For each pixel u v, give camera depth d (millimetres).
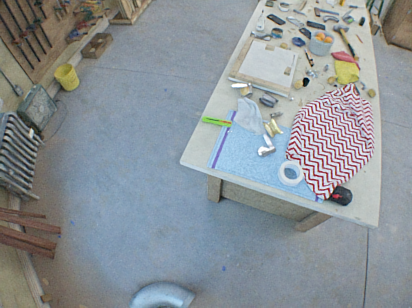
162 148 2196
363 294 1508
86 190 2013
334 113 1275
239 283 1627
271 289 1593
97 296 1588
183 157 1174
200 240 1794
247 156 1161
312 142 1183
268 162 1142
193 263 1711
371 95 1324
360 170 1105
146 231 1836
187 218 1881
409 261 1583
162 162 2127
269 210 1740
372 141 1178
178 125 2312
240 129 1237
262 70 1427
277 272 1651
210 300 1575
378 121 1249
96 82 2655
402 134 2195
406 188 1902
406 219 1761
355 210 1008
